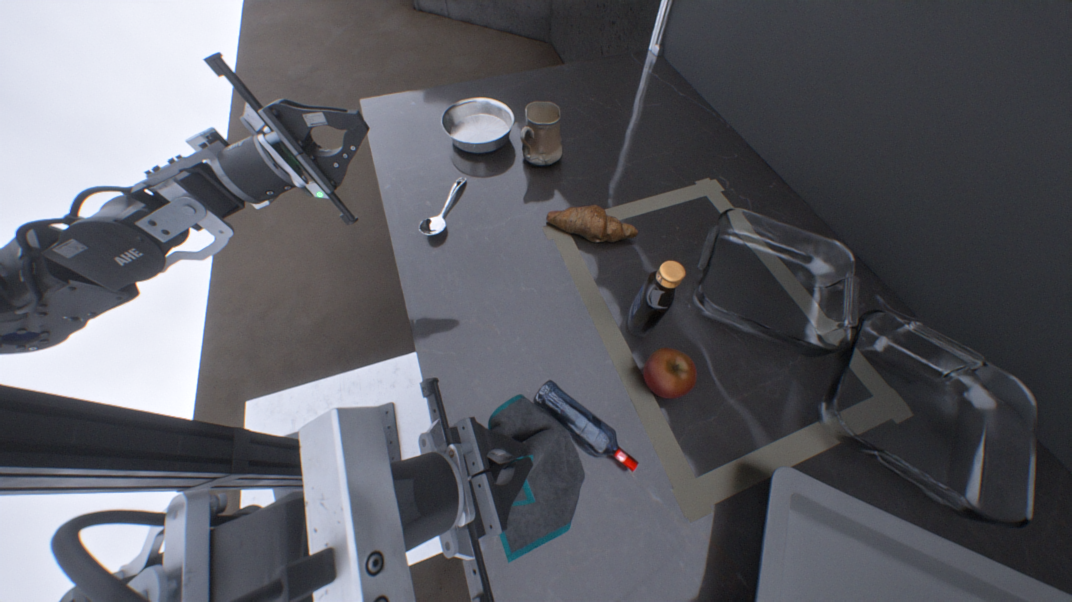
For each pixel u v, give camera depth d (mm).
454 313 531
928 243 516
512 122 691
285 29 2432
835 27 541
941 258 507
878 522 367
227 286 1456
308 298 1442
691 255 599
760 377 499
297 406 781
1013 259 442
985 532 417
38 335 348
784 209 659
